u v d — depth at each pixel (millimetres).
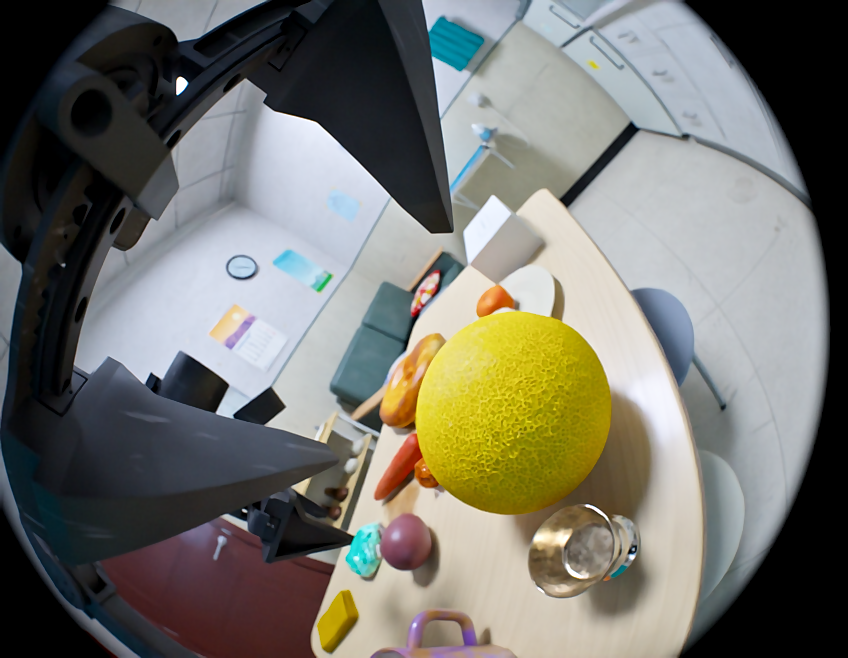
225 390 209
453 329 567
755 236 233
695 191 543
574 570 85
